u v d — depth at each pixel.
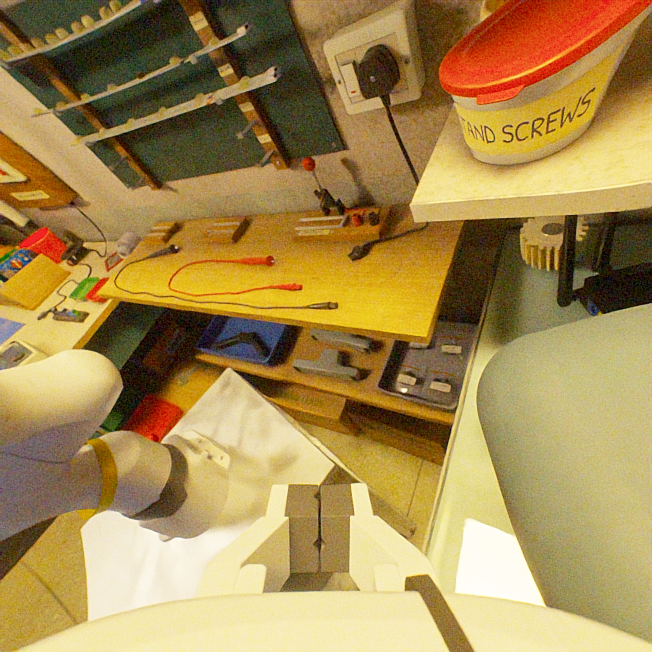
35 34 0.676
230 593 0.077
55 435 0.452
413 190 0.608
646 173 0.232
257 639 0.061
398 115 0.513
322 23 0.457
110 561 0.721
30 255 1.181
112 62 0.639
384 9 0.416
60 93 0.761
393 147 0.558
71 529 1.637
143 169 0.841
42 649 0.067
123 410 1.495
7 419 0.398
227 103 0.605
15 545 1.716
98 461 0.538
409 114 0.506
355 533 0.099
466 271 0.715
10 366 0.917
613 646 0.068
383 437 1.196
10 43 0.721
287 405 1.337
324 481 0.643
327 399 1.281
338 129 0.570
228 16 0.493
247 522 0.650
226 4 0.484
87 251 1.285
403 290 0.516
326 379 0.925
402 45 0.405
